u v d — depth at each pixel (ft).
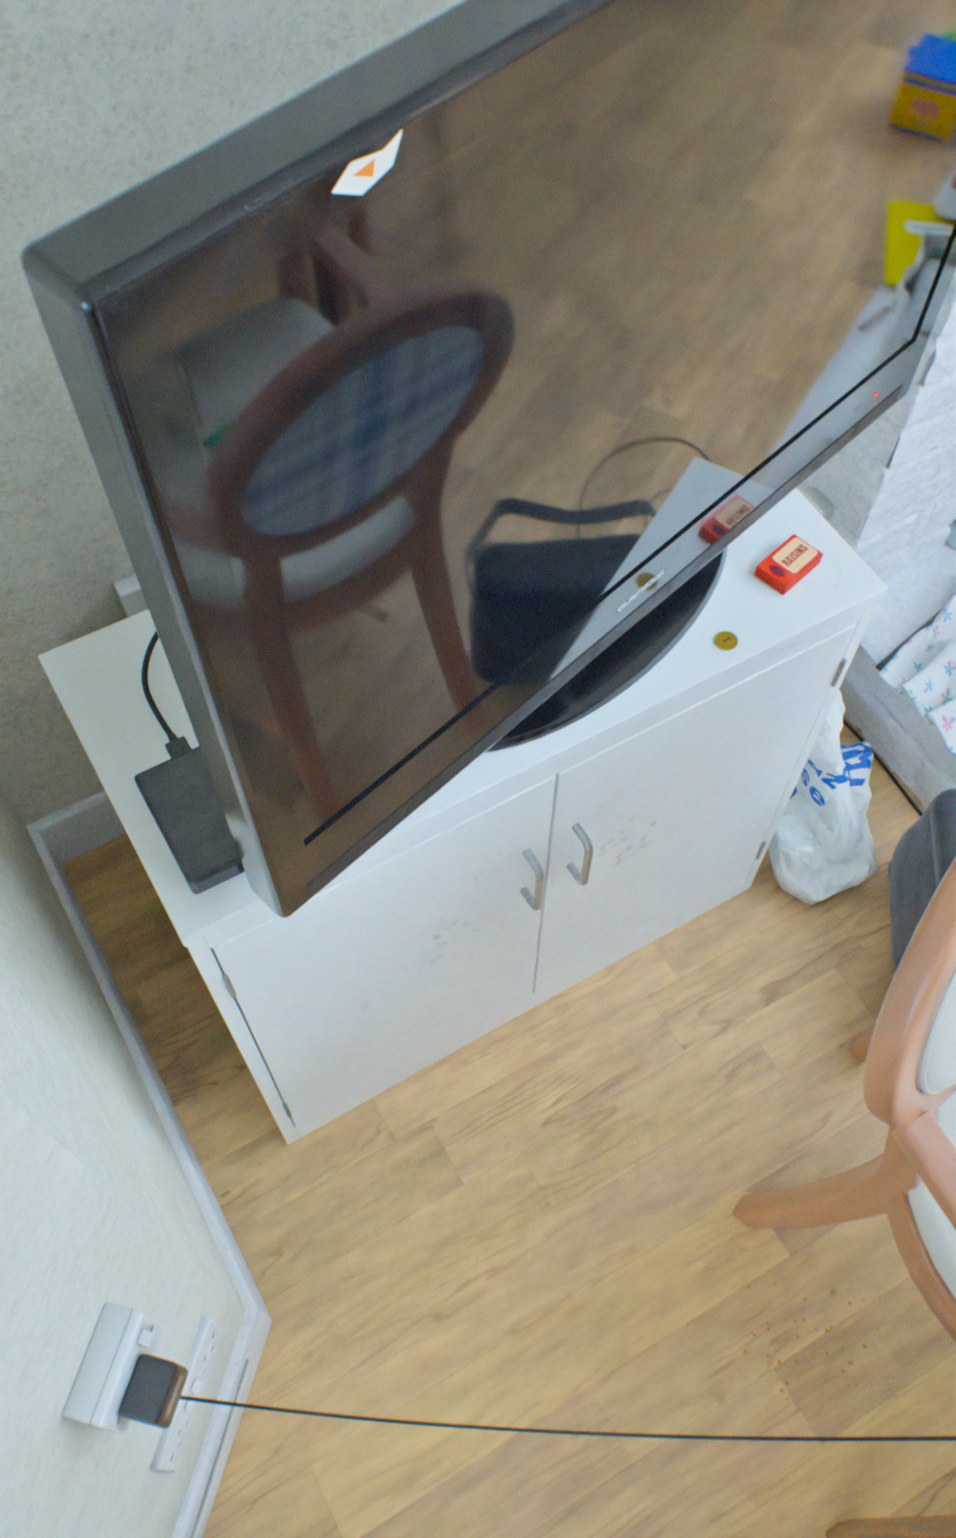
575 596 3.617
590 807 4.595
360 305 2.175
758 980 6.300
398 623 2.969
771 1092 6.025
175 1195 4.666
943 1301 4.256
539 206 2.361
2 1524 3.067
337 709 3.021
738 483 3.977
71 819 6.357
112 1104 4.147
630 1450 5.289
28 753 5.857
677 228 2.759
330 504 2.475
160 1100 5.618
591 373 2.884
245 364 2.065
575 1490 5.218
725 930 6.432
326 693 2.934
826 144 3.004
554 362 2.740
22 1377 2.965
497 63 2.041
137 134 3.874
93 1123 3.518
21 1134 2.645
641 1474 5.247
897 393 4.496
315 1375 5.426
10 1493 3.068
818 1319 5.537
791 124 2.830
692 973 6.317
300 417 2.246
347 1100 5.839
